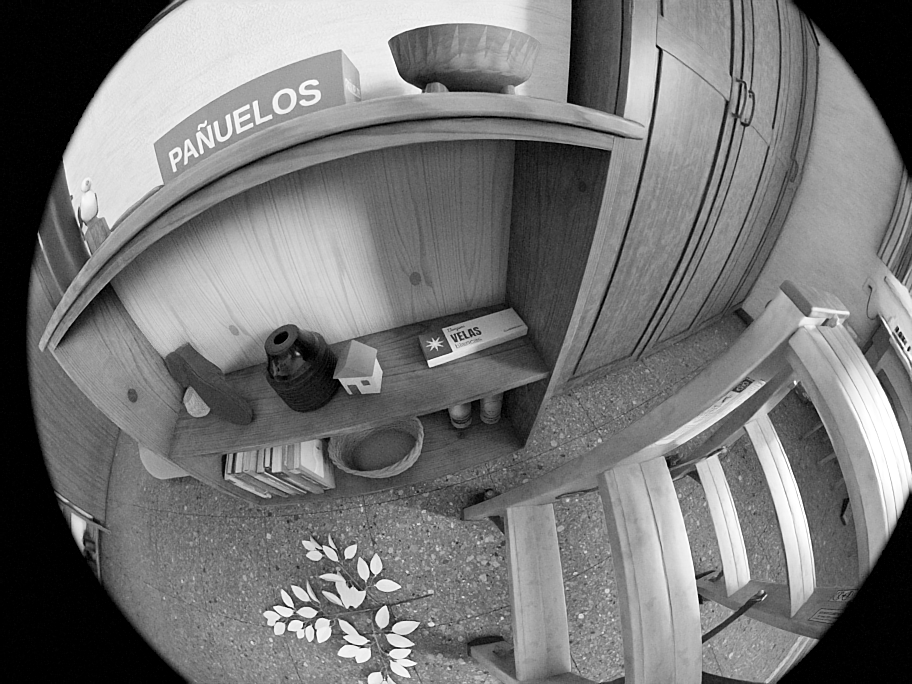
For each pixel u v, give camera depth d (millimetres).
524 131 163
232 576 335
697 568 412
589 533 575
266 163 113
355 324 484
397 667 270
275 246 319
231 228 263
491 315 523
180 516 391
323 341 391
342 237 361
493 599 455
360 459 658
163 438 248
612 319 638
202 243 246
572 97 336
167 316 269
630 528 197
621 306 612
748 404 248
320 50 163
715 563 400
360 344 391
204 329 334
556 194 299
